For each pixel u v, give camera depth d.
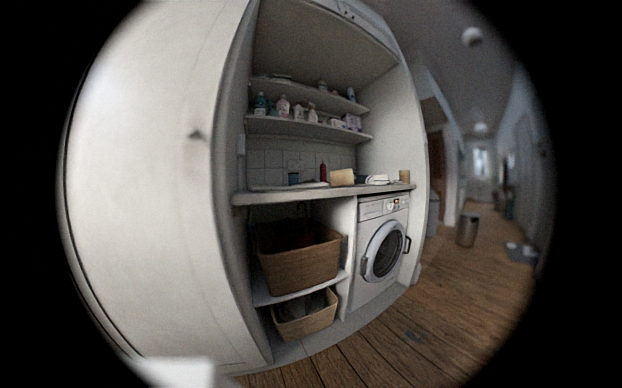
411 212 0.805
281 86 0.761
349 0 0.417
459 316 0.318
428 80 1.029
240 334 0.260
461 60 0.737
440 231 1.573
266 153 0.973
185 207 0.219
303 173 1.107
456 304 0.407
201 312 0.223
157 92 0.163
